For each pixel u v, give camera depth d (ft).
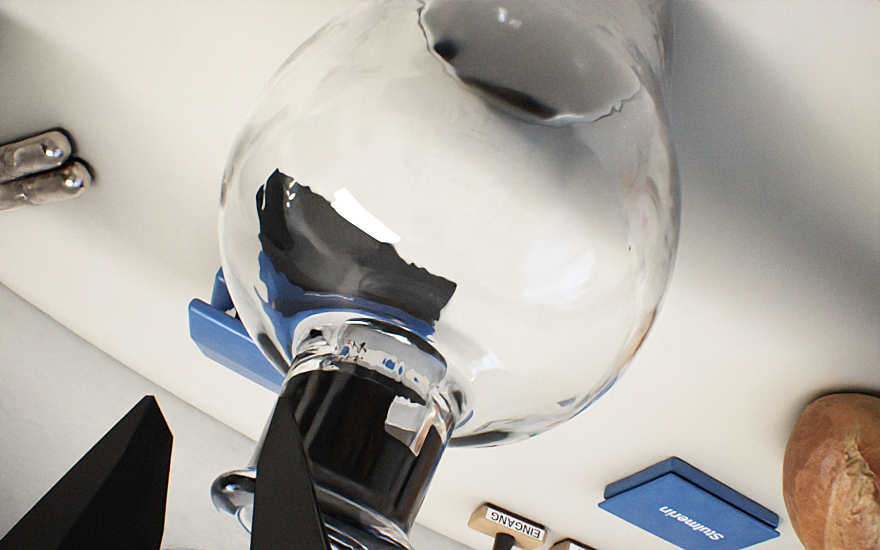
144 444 0.327
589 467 1.544
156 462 0.339
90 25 1.054
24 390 1.744
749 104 0.839
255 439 1.967
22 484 1.609
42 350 1.828
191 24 1.002
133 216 1.388
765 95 0.823
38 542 0.249
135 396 1.895
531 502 1.743
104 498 0.285
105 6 1.018
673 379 1.251
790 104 0.819
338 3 0.913
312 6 0.927
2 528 1.519
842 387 1.137
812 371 1.132
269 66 1.020
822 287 1.001
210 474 1.877
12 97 1.243
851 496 1.021
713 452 1.378
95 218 1.440
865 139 0.812
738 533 1.483
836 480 1.040
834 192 0.883
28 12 1.069
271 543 0.257
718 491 1.428
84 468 0.293
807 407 1.146
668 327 1.161
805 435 1.107
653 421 1.357
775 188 0.912
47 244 1.591
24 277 1.765
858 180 0.856
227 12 0.969
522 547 1.831
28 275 1.747
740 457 1.365
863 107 0.783
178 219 1.347
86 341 1.908
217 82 1.070
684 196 0.970
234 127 1.129
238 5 0.956
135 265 1.517
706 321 1.126
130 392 1.894
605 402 1.356
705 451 1.382
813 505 1.071
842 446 1.048
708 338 1.152
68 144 1.252
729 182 0.930
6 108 1.273
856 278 0.968
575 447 1.500
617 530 1.736
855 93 0.775
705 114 0.871
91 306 1.734
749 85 0.821
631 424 1.384
